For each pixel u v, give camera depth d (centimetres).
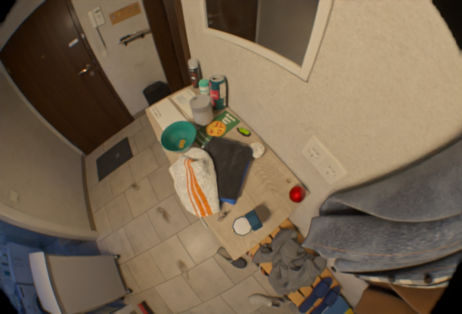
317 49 19.5
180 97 72.6
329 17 13.4
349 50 14.9
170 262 104.0
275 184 49.4
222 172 45.5
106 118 148.3
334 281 52.3
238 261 99.8
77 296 31.0
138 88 155.1
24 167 42.7
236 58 43.1
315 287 51.7
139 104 173.0
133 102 164.5
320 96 26.8
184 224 121.3
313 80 26.0
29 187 44.0
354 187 28.7
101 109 135.0
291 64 27.0
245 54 38.6
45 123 82.9
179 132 58.5
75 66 77.8
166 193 135.3
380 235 11.0
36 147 64.0
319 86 25.5
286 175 50.7
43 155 73.4
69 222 79.1
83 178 136.2
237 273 99.3
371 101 16.5
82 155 153.4
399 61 7.6
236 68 46.6
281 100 38.5
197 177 42.7
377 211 12.8
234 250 39.7
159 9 83.9
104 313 41.4
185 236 116.0
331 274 55.4
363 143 22.1
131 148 162.2
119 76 126.4
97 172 147.1
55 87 72.0
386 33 6.8
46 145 81.3
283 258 58.0
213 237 115.6
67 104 95.5
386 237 9.7
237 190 44.9
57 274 28.0
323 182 39.6
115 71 118.6
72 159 127.0
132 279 91.8
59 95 81.2
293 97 34.1
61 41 47.4
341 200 25.1
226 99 66.8
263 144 57.2
